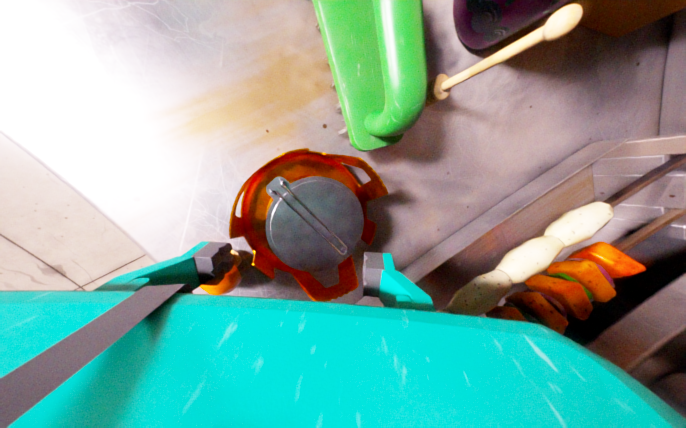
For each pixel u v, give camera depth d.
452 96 0.233
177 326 0.064
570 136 0.300
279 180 0.141
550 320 0.237
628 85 0.309
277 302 0.073
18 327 0.065
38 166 0.750
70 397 0.050
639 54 0.301
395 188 0.234
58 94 0.146
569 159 0.297
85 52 0.146
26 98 0.144
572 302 0.242
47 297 0.074
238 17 0.164
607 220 0.240
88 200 0.159
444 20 0.213
